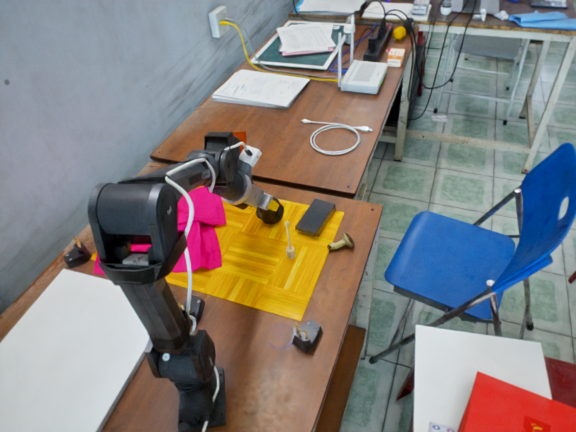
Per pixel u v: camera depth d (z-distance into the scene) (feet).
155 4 4.081
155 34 4.170
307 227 3.175
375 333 5.225
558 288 5.488
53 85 3.195
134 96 4.066
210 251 3.165
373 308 5.492
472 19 6.075
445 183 7.199
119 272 1.519
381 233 6.458
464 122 8.537
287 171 3.835
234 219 3.415
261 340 2.602
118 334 2.647
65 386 2.412
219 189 2.606
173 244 1.608
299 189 3.636
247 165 2.798
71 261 3.128
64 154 3.421
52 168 3.336
